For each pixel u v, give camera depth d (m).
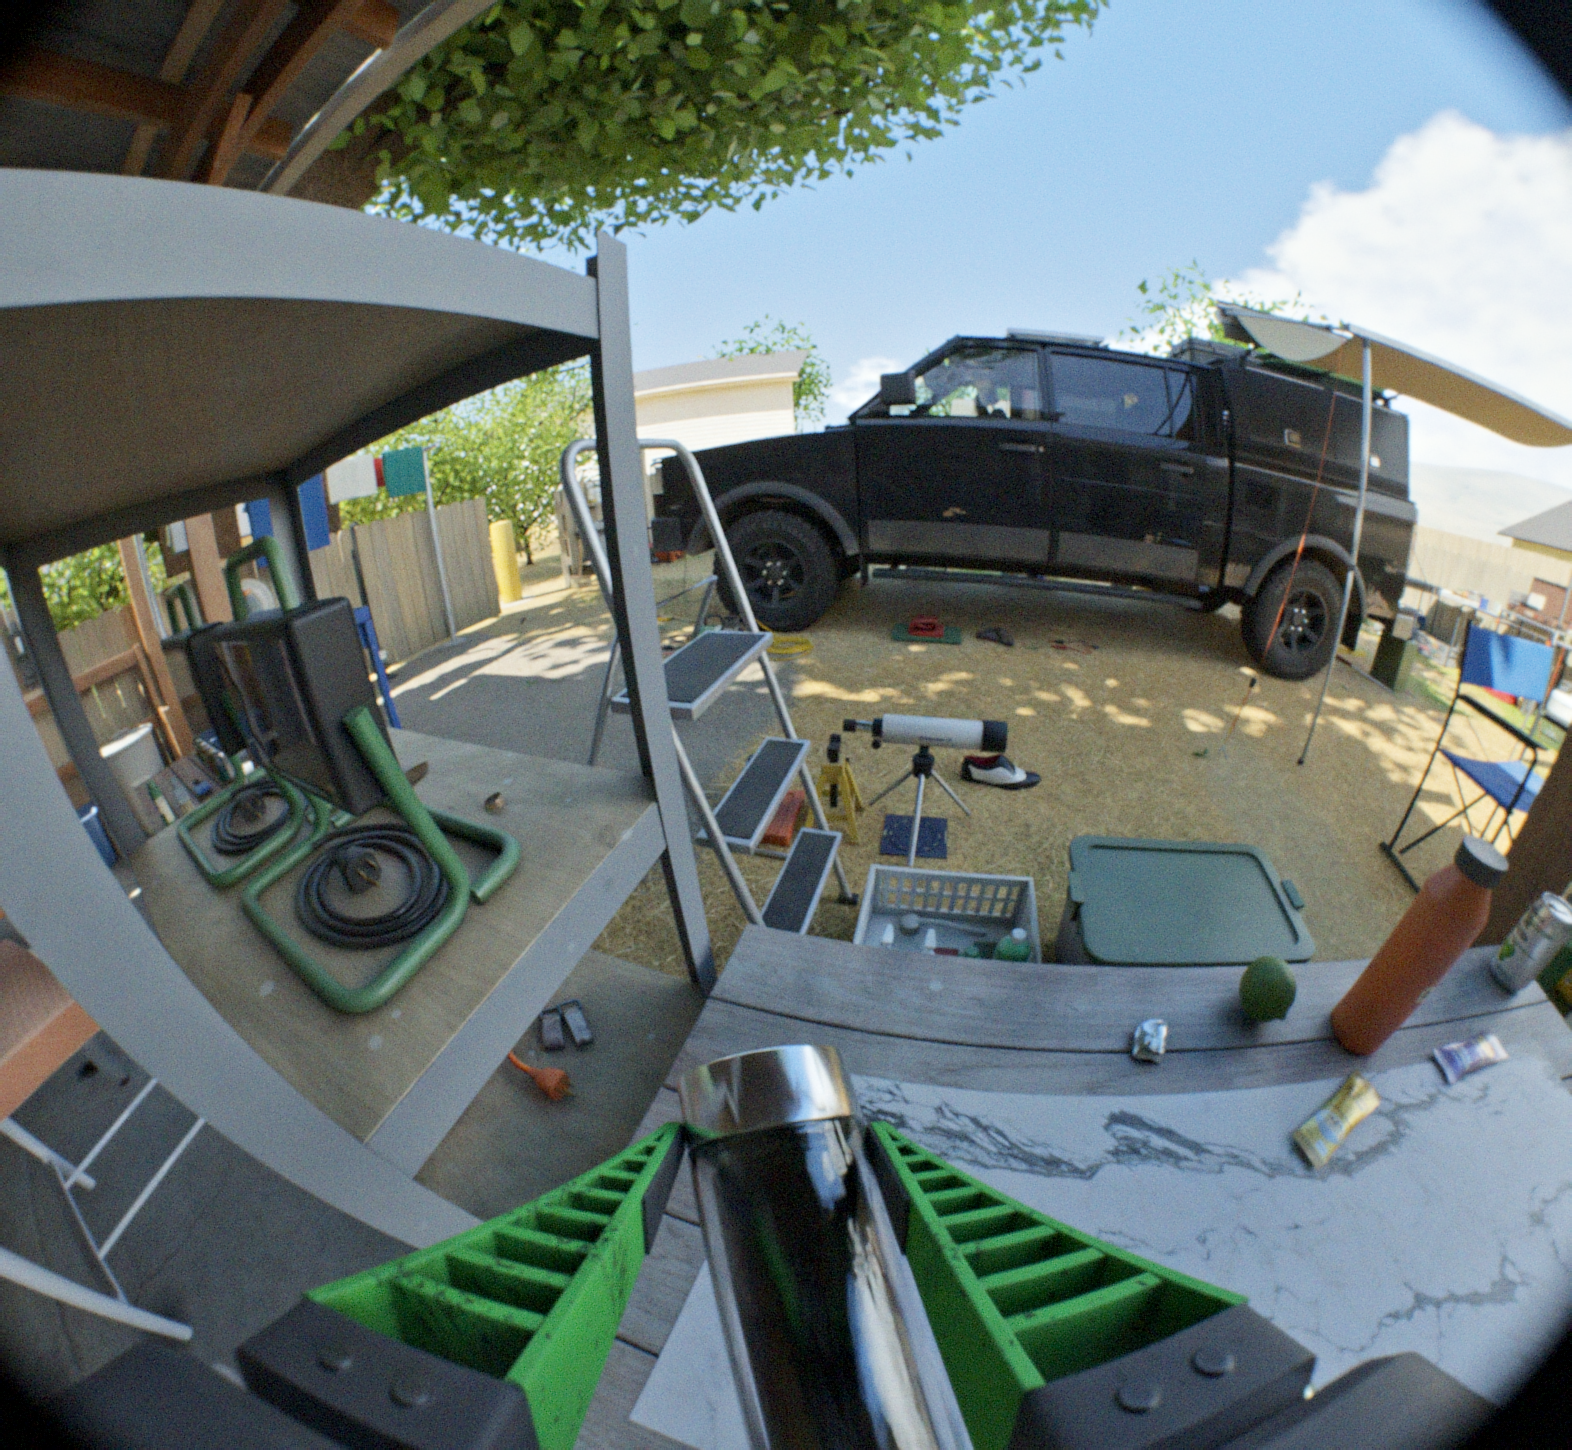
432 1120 0.197
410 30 0.420
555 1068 0.458
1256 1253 0.142
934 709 2.395
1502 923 0.229
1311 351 1.431
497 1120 0.408
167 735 1.777
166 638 0.321
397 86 1.500
